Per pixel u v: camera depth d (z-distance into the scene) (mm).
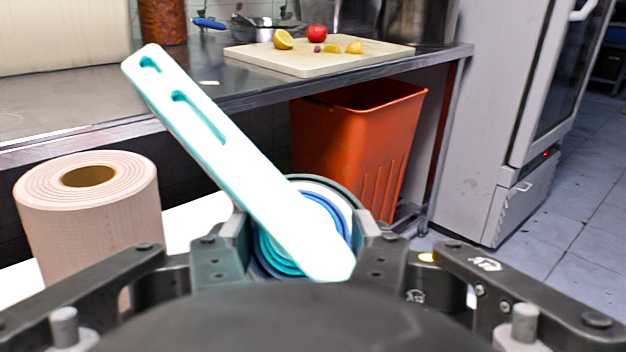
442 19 1390
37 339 87
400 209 1882
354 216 168
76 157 364
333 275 153
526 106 1526
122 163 358
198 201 756
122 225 319
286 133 1994
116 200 308
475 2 1541
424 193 1837
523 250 1886
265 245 174
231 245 142
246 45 1203
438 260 127
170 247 635
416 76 1803
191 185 1701
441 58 1400
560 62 1941
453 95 1612
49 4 876
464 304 128
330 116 1270
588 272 1768
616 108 3985
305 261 154
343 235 190
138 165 356
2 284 549
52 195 307
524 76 1499
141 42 1273
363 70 1116
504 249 1886
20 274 567
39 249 316
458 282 125
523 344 91
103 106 740
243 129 1793
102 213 305
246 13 1598
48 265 320
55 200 301
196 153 170
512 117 1572
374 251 112
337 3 1535
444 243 130
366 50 1223
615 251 1913
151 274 124
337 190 211
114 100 773
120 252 125
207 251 112
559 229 2055
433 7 1363
